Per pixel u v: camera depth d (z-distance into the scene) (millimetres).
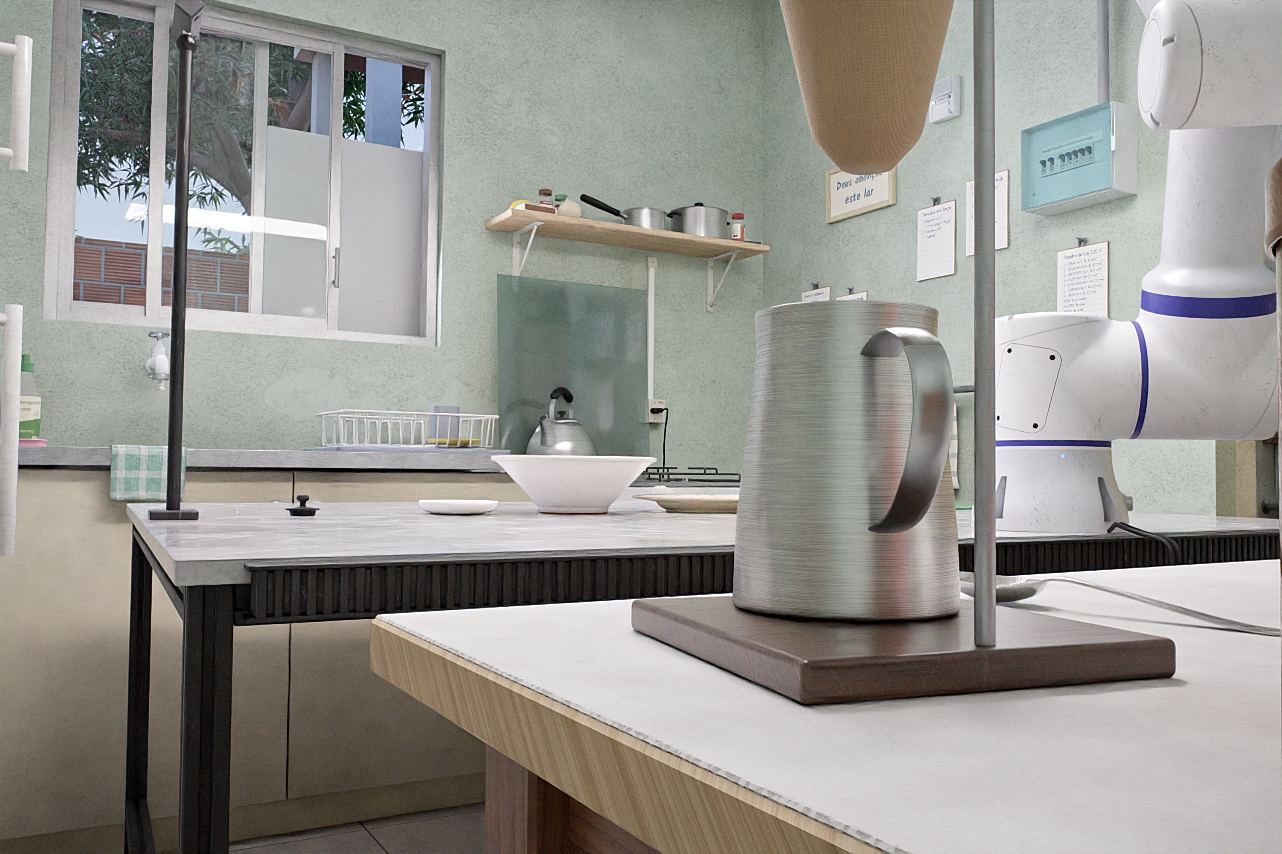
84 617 2113
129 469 2117
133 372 2604
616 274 3306
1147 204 2342
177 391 1407
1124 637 368
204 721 823
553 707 325
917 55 405
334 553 884
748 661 351
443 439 2635
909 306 413
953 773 248
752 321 3569
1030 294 2616
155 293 2675
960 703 323
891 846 199
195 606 815
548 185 3195
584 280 3248
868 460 402
